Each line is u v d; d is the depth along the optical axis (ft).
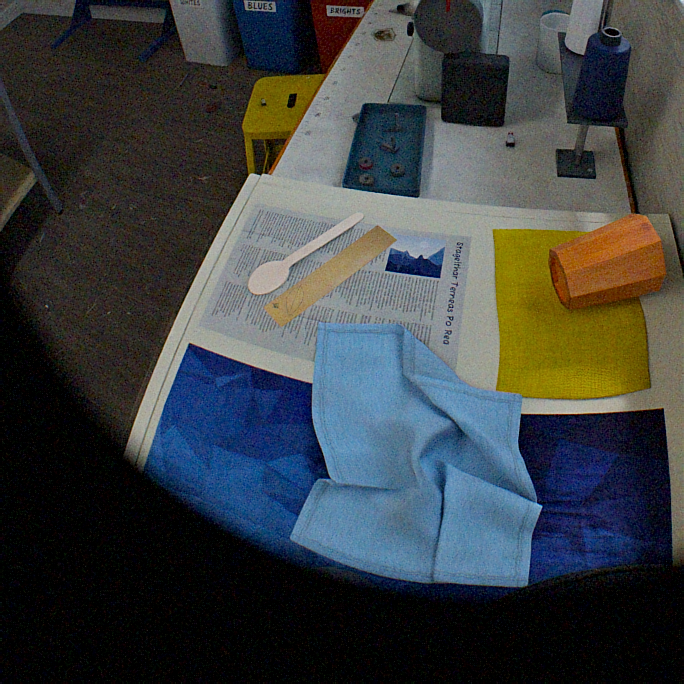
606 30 1.952
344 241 1.582
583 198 2.295
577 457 0.963
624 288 1.339
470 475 0.877
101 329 3.088
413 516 0.725
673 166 1.903
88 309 3.214
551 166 2.482
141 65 7.210
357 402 1.061
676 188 1.832
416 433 0.917
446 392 1.097
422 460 0.928
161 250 4.203
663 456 0.941
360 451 0.918
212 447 0.819
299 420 0.981
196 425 0.863
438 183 2.325
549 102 2.963
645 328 1.338
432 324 1.338
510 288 1.474
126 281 3.708
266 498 0.733
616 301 1.437
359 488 0.828
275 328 1.235
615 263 1.337
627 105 2.766
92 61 7.131
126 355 2.970
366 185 2.245
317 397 1.056
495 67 2.520
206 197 5.018
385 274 1.485
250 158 4.067
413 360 1.199
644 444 0.984
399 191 2.177
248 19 6.921
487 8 2.741
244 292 1.323
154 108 6.271
